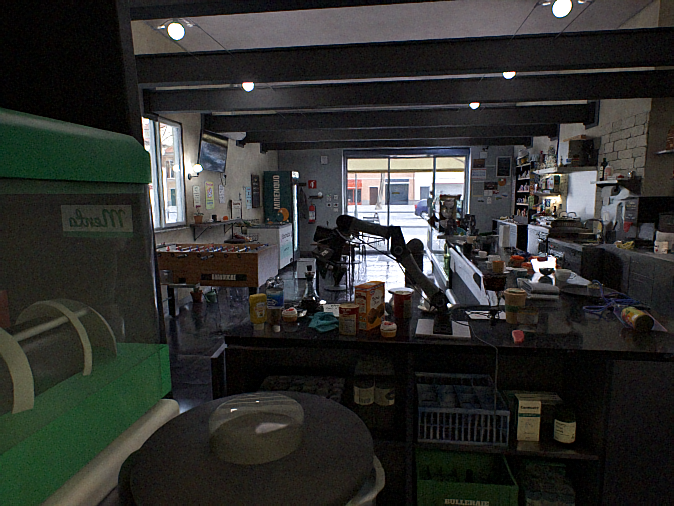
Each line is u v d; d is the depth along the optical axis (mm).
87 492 341
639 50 3171
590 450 1680
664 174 4611
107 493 364
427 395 1894
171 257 4558
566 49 3233
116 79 605
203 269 4529
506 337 1694
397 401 2086
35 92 624
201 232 6480
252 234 8275
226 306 5842
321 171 10492
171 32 2878
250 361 1960
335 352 2134
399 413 1972
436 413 1813
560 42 3232
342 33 5367
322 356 2146
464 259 3858
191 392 3306
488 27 5203
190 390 3340
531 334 1728
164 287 5460
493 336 1707
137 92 634
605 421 1626
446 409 1713
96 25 592
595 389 1679
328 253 1732
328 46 3442
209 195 6716
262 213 9423
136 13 2275
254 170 8860
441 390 1970
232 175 7677
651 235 4454
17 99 630
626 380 1573
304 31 5292
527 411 1733
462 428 1716
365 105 4687
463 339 1664
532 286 2272
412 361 1690
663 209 4372
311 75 3502
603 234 5425
